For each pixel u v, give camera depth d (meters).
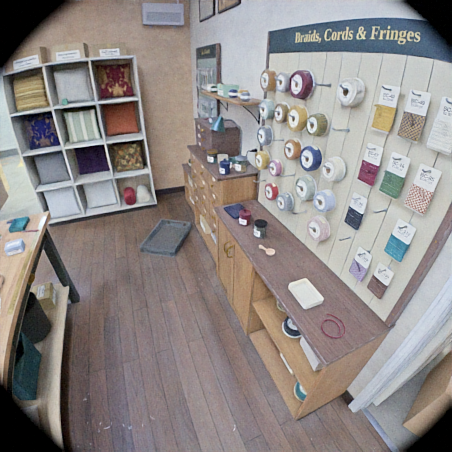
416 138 0.751
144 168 3.379
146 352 1.784
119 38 2.651
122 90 2.834
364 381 1.326
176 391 1.560
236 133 2.130
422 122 0.720
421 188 0.773
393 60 0.774
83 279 2.371
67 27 2.347
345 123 1.053
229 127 2.069
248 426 1.395
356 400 1.394
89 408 1.415
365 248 1.097
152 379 1.618
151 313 2.081
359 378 1.363
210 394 1.554
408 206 0.839
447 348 1.775
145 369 1.674
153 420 1.398
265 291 1.627
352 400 1.434
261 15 1.507
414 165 0.809
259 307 1.604
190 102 3.399
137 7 2.539
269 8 1.412
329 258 1.345
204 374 1.667
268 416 1.444
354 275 1.149
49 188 2.834
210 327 1.988
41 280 2.322
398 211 0.907
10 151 5.767
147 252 2.726
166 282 2.385
